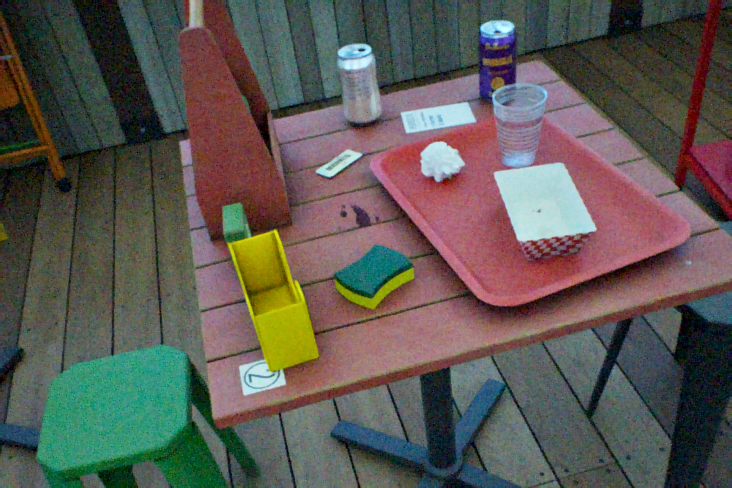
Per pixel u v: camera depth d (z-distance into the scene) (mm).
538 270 946
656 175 1074
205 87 925
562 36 3103
